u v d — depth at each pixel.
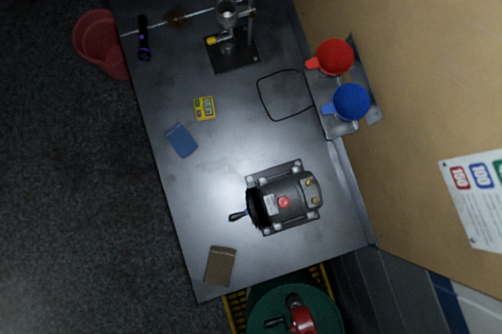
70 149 1.717
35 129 1.724
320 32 0.687
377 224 0.710
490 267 0.393
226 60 0.835
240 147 0.822
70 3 1.794
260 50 0.847
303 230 0.805
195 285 0.788
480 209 0.377
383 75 0.494
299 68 0.844
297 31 0.826
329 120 0.651
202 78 0.838
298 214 0.691
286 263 0.797
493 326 0.462
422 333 0.713
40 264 1.658
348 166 0.770
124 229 1.681
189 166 0.816
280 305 0.990
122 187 1.702
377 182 0.641
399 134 0.502
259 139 0.825
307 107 0.805
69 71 1.757
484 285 0.415
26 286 1.647
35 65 1.757
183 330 1.638
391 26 0.436
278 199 0.621
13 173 1.700
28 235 1.671
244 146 0.823
